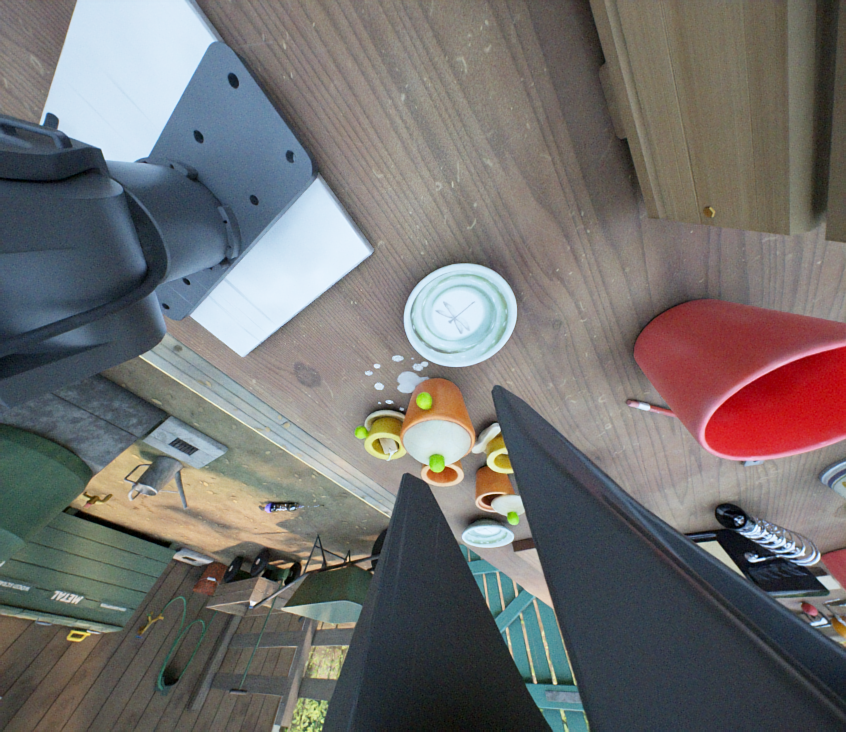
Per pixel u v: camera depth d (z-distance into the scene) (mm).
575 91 147
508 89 148
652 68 110
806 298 207
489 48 140
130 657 2673
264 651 3536
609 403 287
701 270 199
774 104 82
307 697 2253
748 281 202
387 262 211
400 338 253
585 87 146
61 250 83
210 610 3294
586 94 148
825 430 172
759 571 387
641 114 130
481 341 235
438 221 191
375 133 163
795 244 185
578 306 223
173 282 208
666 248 192
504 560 591
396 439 290
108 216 91
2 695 2112
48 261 81
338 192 184
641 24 104
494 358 260
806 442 176
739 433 196
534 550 499
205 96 142
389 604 73
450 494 428
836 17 68
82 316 90
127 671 2622
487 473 356
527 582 675
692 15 88
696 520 428
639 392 275
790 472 338
